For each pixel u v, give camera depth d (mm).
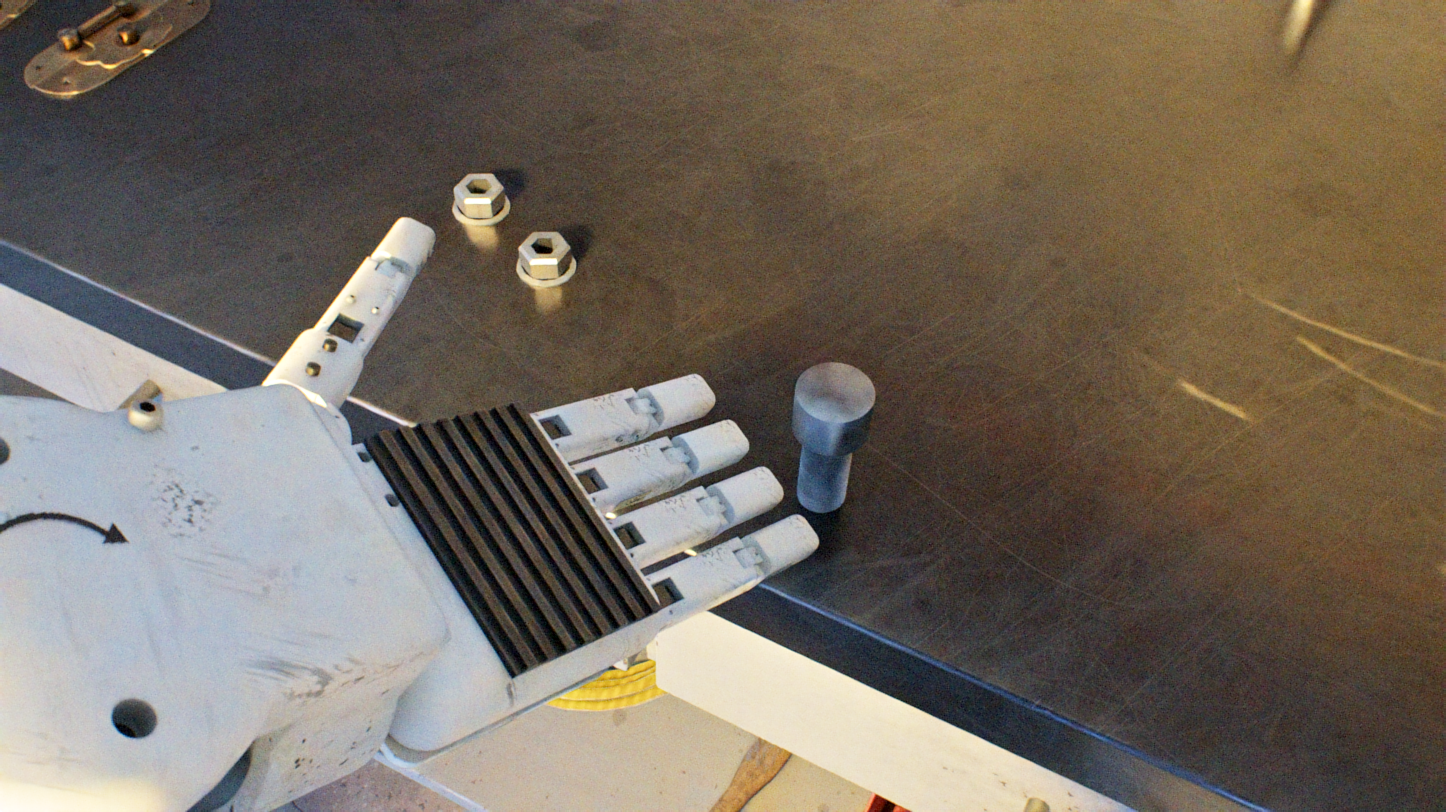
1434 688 509
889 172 694
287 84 727
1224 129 725
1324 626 525
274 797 280
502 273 638
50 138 692
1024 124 723
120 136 695
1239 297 642
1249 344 622
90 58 732
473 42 756
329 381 362
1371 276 654
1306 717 500
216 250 643
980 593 530
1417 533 555
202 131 699
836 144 708
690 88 735
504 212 663
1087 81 750
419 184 677
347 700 273
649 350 609
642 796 1166
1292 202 688
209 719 224
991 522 553
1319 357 618
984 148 709
